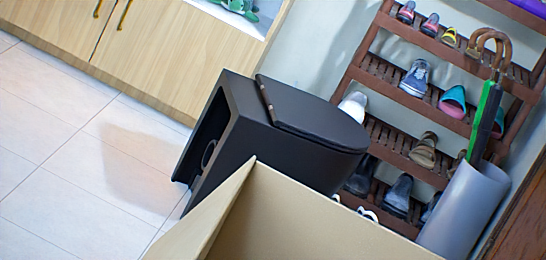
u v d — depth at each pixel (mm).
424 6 4809
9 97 4302
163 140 4576
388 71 4796
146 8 4634
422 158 4751
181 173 4315
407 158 4976
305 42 4918
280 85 4234
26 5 4703
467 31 4808
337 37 4893
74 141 4229
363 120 4877
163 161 4413
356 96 4769
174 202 4165
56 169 3988
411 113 4926
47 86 4531
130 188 4108
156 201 4110
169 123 4743
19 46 4741
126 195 4050
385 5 4533
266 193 2674
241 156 3963
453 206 4476
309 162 4005
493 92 4361
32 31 4726
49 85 4547
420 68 4715
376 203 4802
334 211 2661
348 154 4030
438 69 4864
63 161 4060
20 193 3745
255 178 2669
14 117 4182
